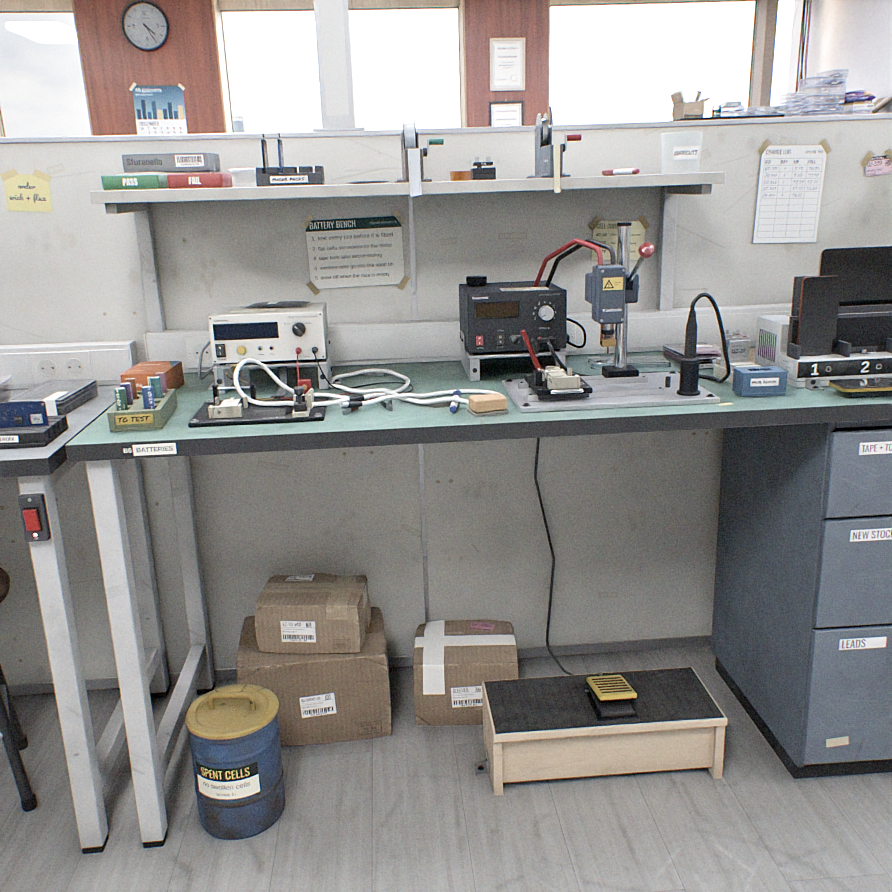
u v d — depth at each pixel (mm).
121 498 1512
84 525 2094
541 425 1485
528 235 1991
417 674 1978
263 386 1806
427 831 1693
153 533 2114
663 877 1568
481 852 1636
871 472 1579
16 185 1874
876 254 1717
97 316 1963
